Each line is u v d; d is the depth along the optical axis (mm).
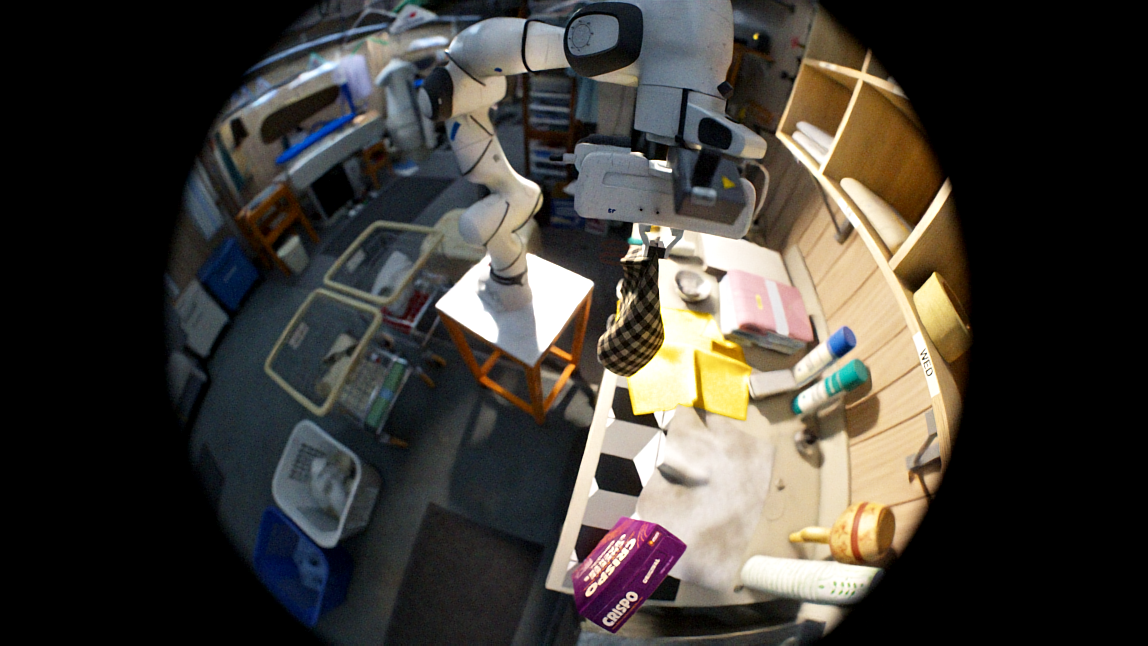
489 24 259
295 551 783
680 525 461
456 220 1775
